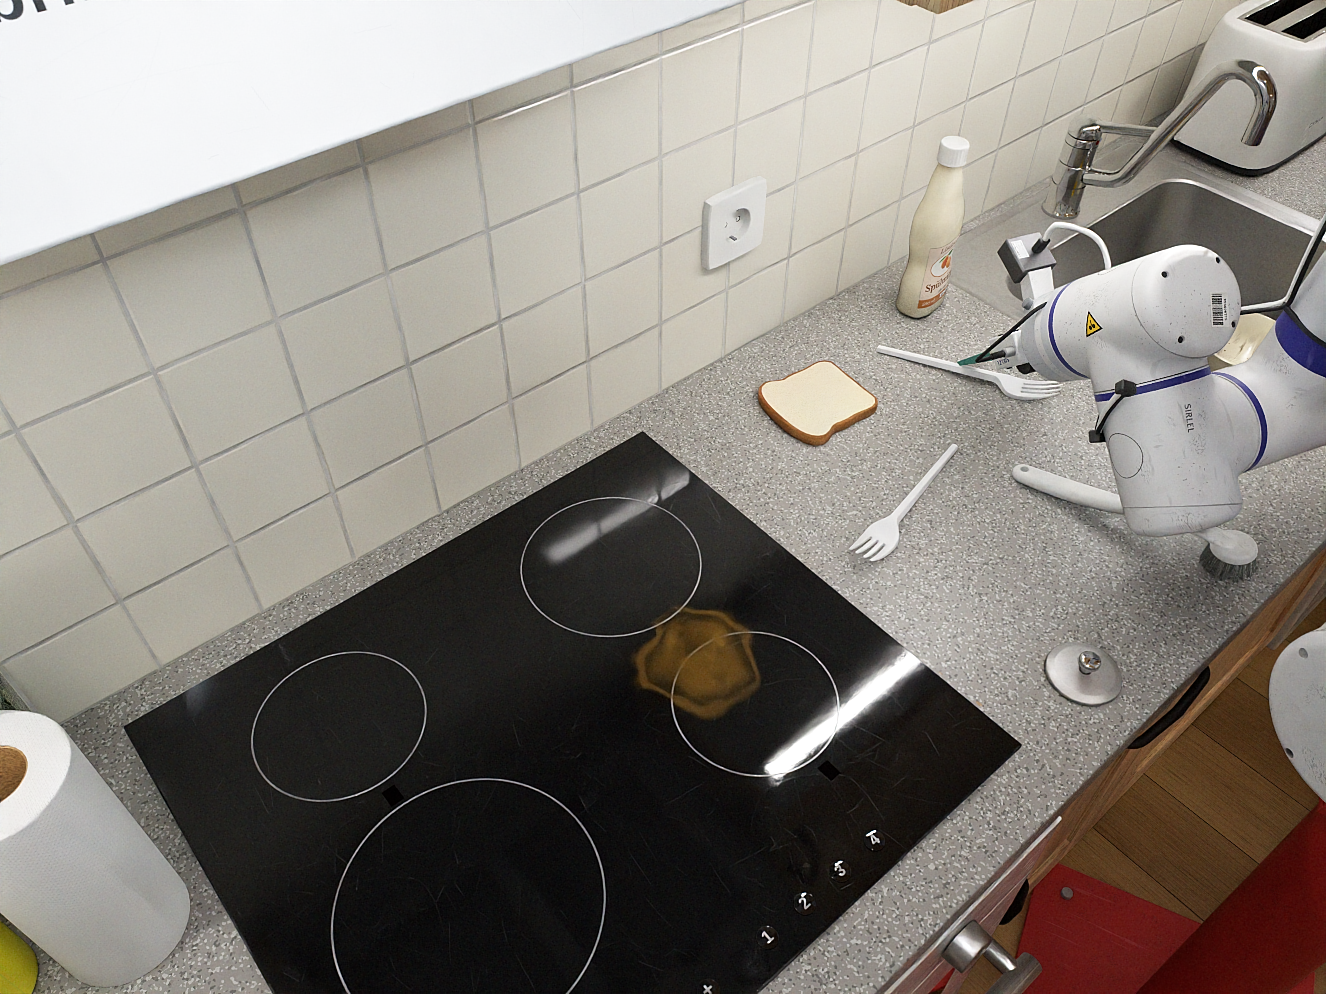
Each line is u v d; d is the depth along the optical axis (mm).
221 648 984
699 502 1107
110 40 236
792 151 1143
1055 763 906
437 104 299
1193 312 894
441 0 282
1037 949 1677
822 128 1155
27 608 839
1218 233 1570
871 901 823
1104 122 1397
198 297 784
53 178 244
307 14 261
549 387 1101
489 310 984
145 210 263
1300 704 799
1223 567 1057
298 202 793
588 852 843
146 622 926
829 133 1168
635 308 1120
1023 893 1098
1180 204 1590
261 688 948
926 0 643
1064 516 1104
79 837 663
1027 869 970
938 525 1094
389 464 1012
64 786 641
